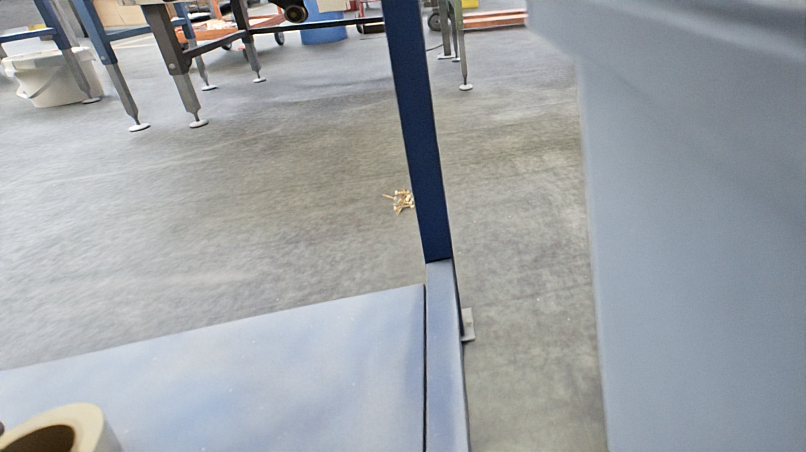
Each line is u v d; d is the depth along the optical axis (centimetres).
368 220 93.6
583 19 13.6
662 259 13.6
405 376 40.6
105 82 242.5
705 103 7.8
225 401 39.7
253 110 174.4
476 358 59.4
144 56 318.2
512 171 110.7
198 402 39.9
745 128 6.8
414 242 85.2
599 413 51.3
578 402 52.7
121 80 154.5
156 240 91.8
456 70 214.4
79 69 198.4
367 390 39.6
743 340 10.0
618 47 11.2
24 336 69.7
